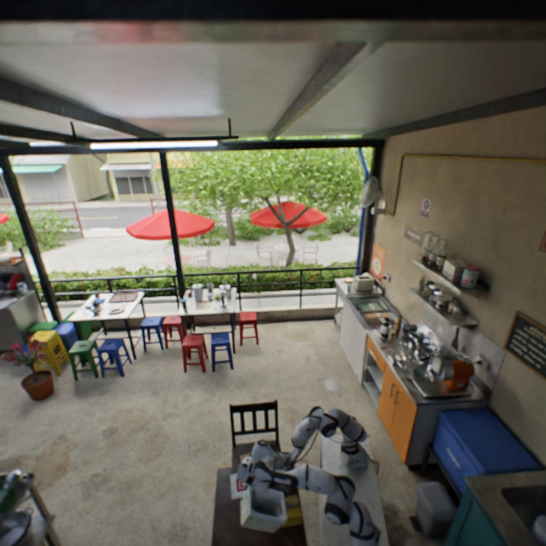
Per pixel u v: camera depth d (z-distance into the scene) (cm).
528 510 201.1
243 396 390.1
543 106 205.0
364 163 490.5
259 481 177.1
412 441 279.2
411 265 380.7
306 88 168.9
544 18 45.1
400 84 175.6
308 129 392.0
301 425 202.1
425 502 238.7
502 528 174.9
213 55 121.5
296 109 202.9
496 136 244.1
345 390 396.0
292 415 361.0
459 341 298.3
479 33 49.8
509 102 218.6
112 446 328.2
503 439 233.7
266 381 414.1
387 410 321.8
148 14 41.9
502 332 247.1
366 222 483.7
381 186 454.3
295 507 193.2
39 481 294.9
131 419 360.5
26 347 460.1
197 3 41.8
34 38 47.2
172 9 41.8
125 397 392.7
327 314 559.9
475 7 44.0
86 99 191.3
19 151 411.8
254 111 250.3
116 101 199.3
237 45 112.1
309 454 315.0
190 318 544.5
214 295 487.6
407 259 389.6
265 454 173.3
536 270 215.4
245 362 451.6
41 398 390.0
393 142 411.8
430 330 344.4
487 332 262.9
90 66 130.4
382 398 333.1
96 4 41.1
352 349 423.0
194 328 529.1
